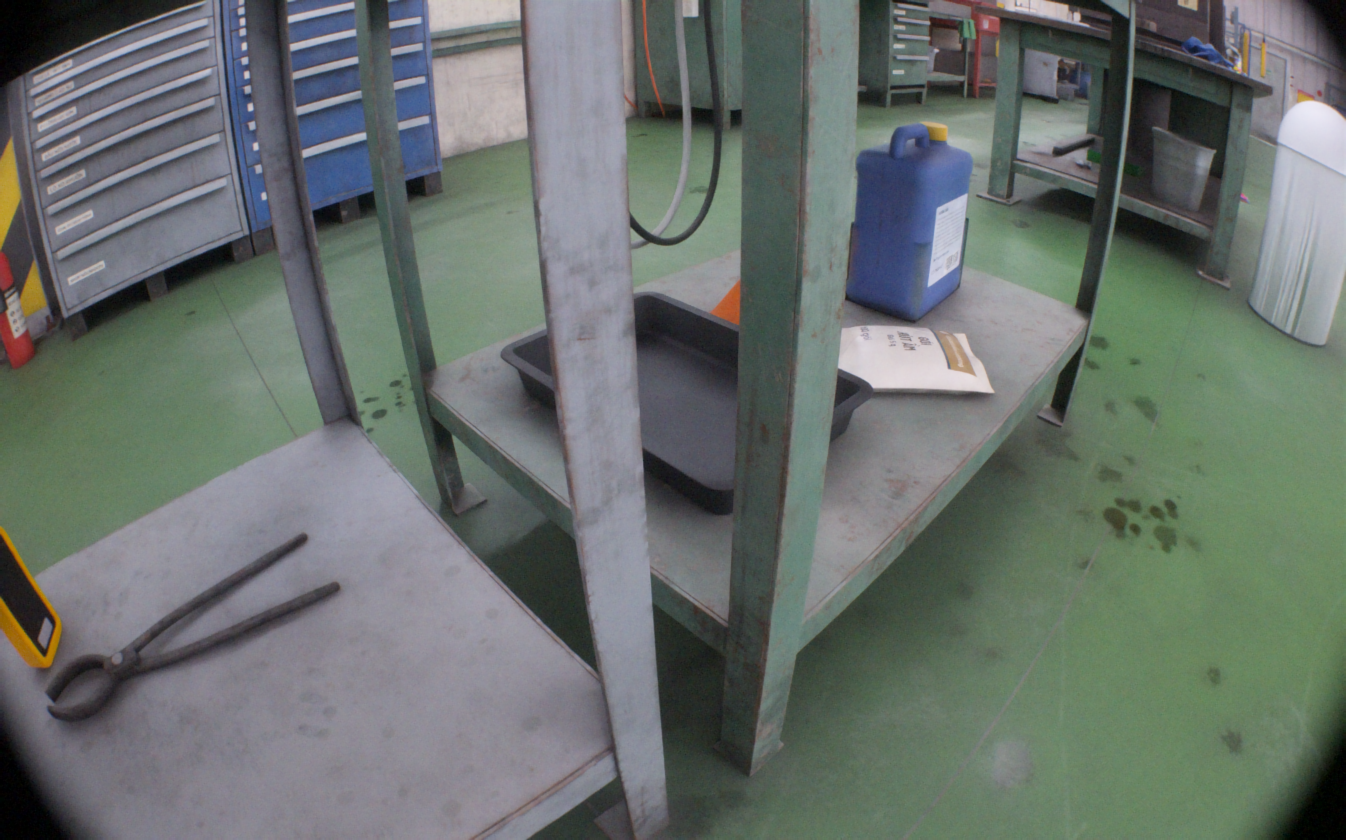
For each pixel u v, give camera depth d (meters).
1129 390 1.150
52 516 0.851
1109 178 0.863
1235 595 0.687
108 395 1.225
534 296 1.529
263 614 0.487
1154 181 1.909
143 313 1.647
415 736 0.417
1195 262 1.844
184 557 0.549
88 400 1.209
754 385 0.378
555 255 0.239
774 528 0.414
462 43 2.710
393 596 0.531
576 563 0.842
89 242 1.439
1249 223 2.496
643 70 3.396
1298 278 1.299
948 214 0.897
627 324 0.277
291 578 0.540
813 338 0.351
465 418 0.757
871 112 3.879
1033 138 3.589
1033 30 1.843
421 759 0.401
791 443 0.376
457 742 0.416
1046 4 7.210
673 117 3.557
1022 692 0.636
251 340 1.417
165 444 1.057
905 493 0.633
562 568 0.835
